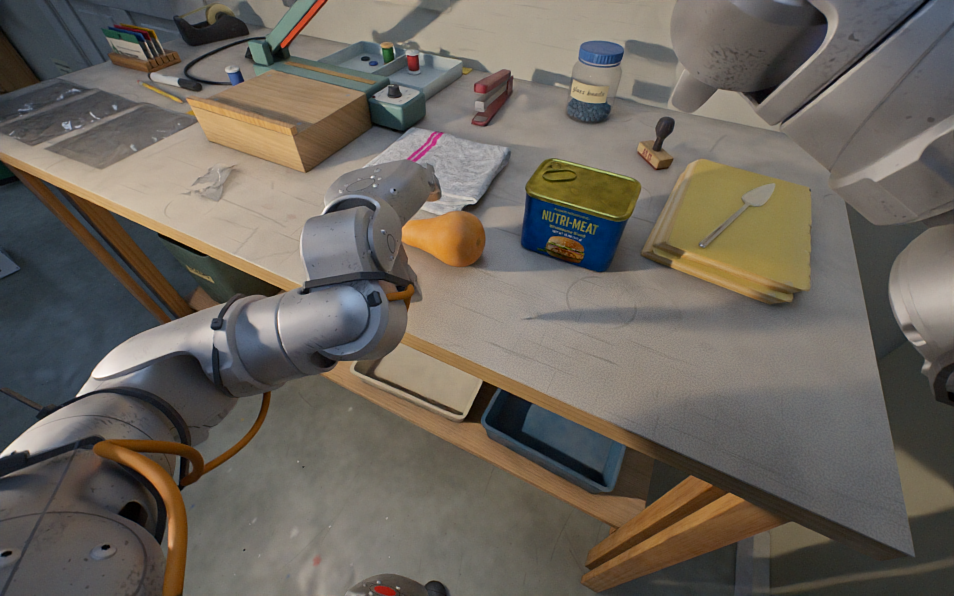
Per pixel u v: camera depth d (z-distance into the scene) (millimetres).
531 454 893
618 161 659
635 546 688
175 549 128
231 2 1108
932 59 110
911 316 143
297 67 753
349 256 244
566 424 996
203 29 990
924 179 118
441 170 604
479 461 1205
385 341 251
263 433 1254
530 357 405
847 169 138
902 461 774
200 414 259
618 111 782
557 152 676
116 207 585
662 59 743
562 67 831
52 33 1626
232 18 1017
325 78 720
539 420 1002
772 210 524
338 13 982
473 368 415
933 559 651
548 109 785
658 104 797
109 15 1405
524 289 467
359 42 947
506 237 528
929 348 143
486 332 425
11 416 1281
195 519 1094
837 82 124
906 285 145
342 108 644
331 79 717
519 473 920
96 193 583
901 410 820
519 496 1142
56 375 1380
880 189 130
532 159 660
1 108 759
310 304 241
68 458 157
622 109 789
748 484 329
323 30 1034
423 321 434
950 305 131
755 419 364
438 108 782
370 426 1273
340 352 241
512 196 590
